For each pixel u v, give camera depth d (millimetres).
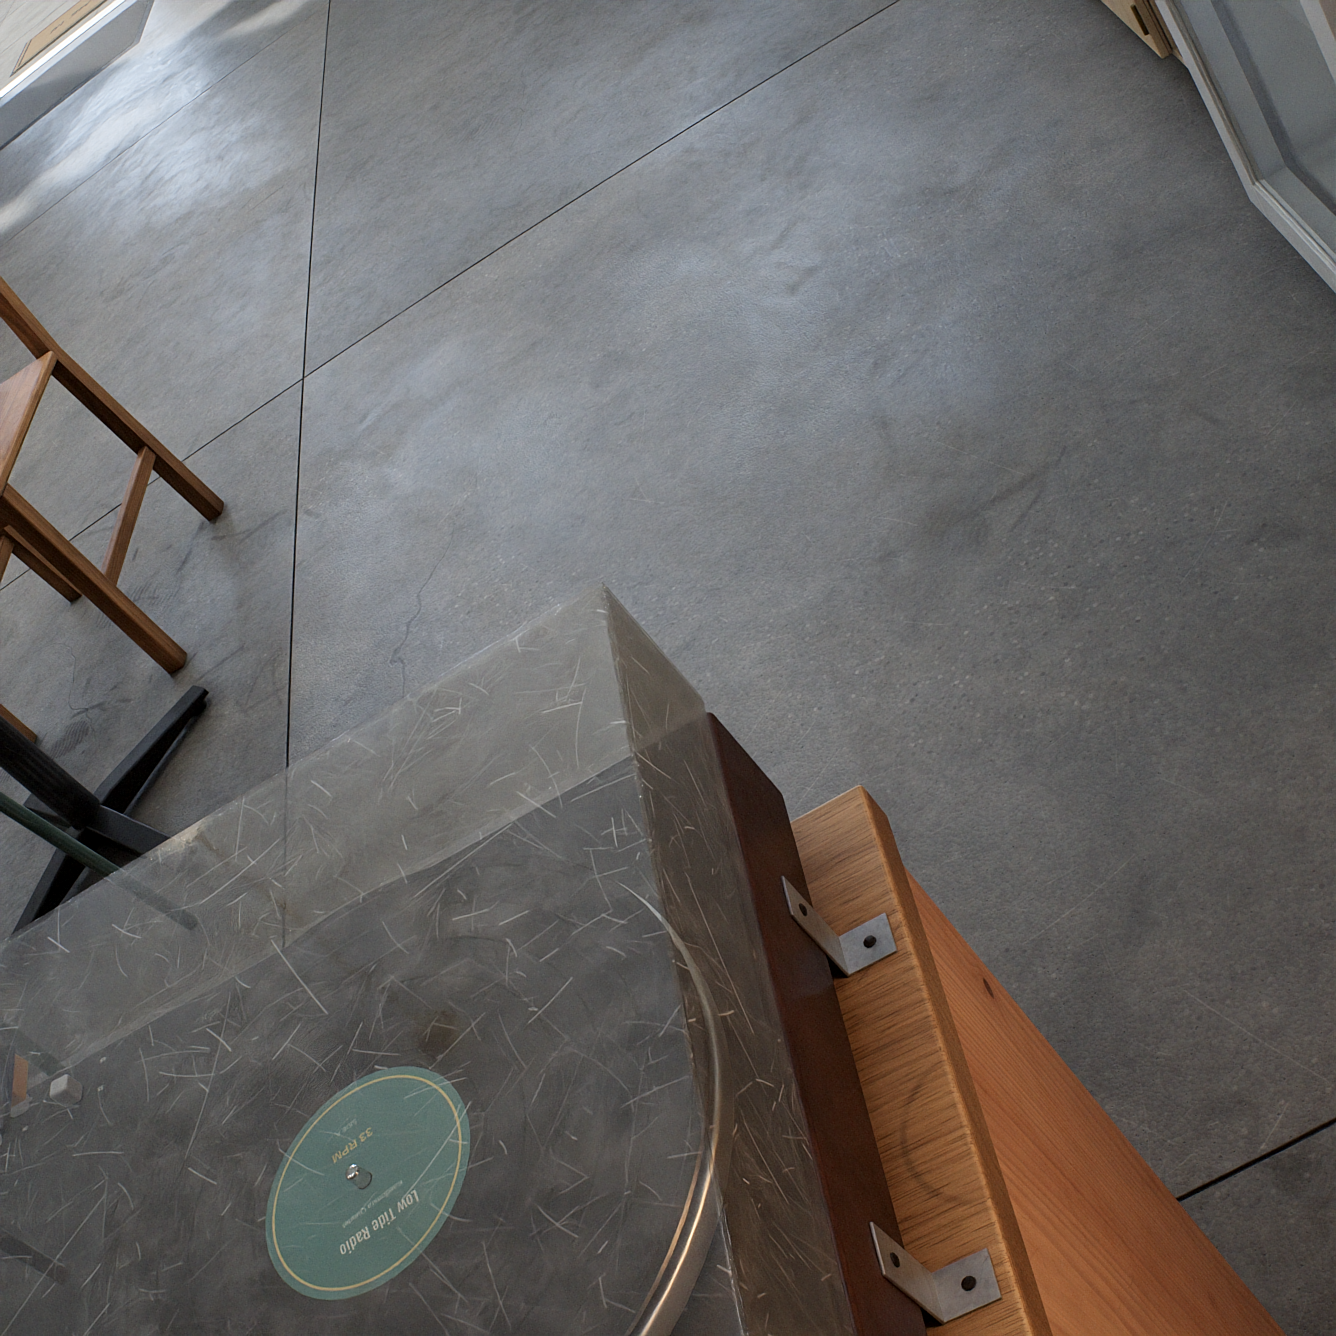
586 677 2309
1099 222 2340
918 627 2031
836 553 2195
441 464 2884
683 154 3146
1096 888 1664
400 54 4441
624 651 2301
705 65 3355
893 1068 708
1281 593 1765
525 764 2262
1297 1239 1327
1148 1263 884
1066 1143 851
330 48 4841
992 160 2583
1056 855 1716
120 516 2961
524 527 2623
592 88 3581
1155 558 1895
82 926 2595
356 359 3334
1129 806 1705
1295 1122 1395
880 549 2155
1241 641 1756
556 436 2741
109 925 2555
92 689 3070
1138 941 1600
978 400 2236
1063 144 2509
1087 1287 735
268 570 2981
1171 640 1809
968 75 2787
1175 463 1970
